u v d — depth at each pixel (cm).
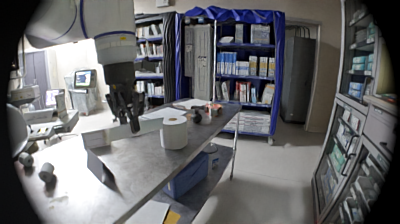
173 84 249.1
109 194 36.3
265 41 199.9
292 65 289.5
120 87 32.3
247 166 185.2
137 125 35.3
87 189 36.3
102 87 393.8
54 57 318.6
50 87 300.7
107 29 25.3
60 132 101.7
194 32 226.4
